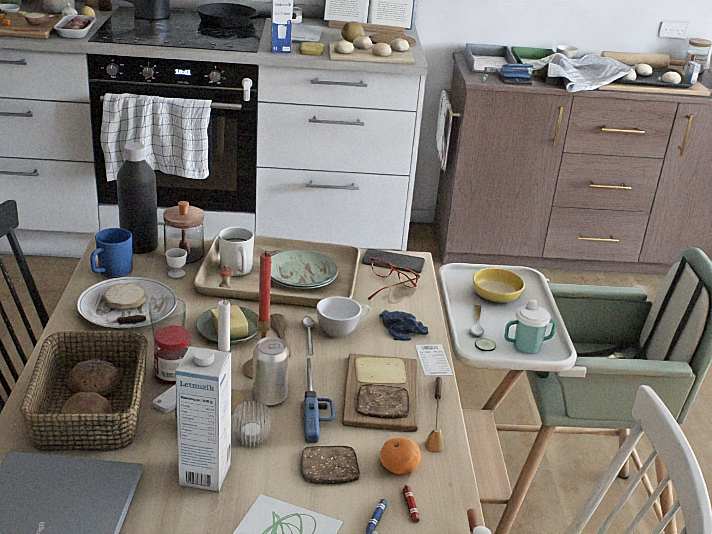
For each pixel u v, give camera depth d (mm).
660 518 2256
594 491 1653
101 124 3263
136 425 1578
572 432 2541
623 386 2005
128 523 1403
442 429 1661
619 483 2664
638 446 2822
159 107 3164
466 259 3784
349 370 1779
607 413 2041
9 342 3063
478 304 2132
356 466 1546
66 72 3167
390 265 2120
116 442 1535
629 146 3517
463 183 3578
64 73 3168
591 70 3554
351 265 2174
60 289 3385
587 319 2290
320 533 1412
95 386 1640
